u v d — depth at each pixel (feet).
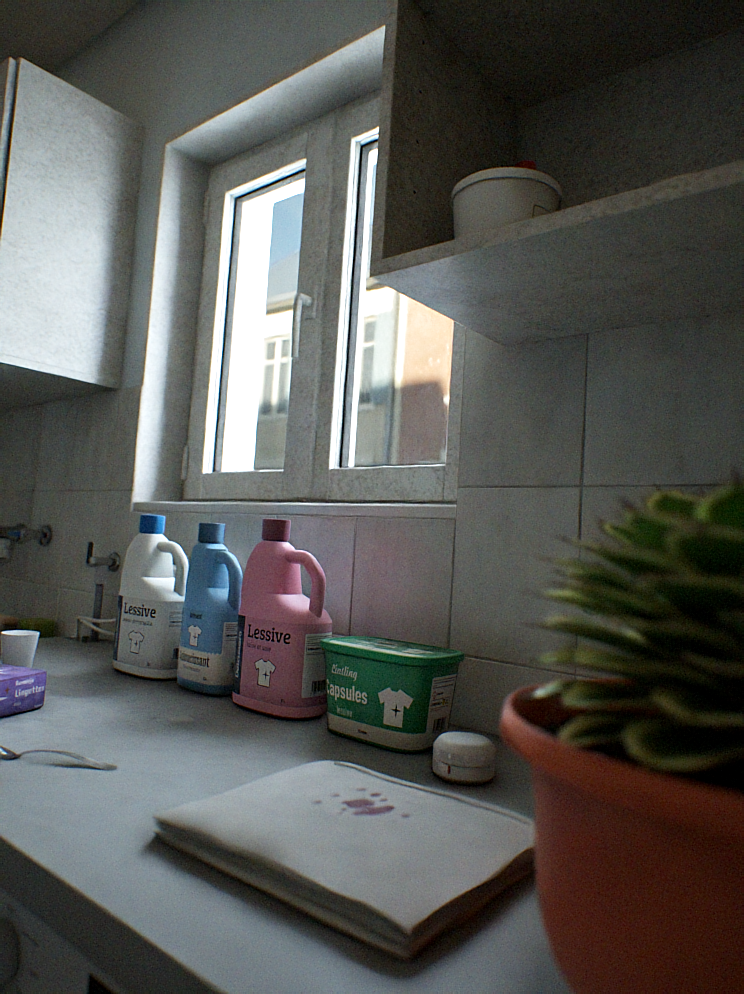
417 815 1.985
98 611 5.350
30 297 5.182
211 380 5.603
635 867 1.024
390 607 3.746
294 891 1.623
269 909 1.592
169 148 5.716
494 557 3.381
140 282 5.714
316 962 1.401
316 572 3.400
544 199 2.602
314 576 3.394
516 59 3.114
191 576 3.896
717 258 2.338
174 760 2.607
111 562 5.425
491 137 3.279
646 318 2.948
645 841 1.008
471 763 2.517
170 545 4.177
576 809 1.117
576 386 3.207
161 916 1.535
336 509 4.088
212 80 5.360
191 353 5.867
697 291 2.627
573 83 3.248
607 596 1.187
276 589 3.477
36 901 1.731
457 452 4.031
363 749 2.899
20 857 1.803
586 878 1.104
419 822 1.937
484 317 3.059
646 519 1.157
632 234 2.204
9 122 5.102
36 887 1.738
